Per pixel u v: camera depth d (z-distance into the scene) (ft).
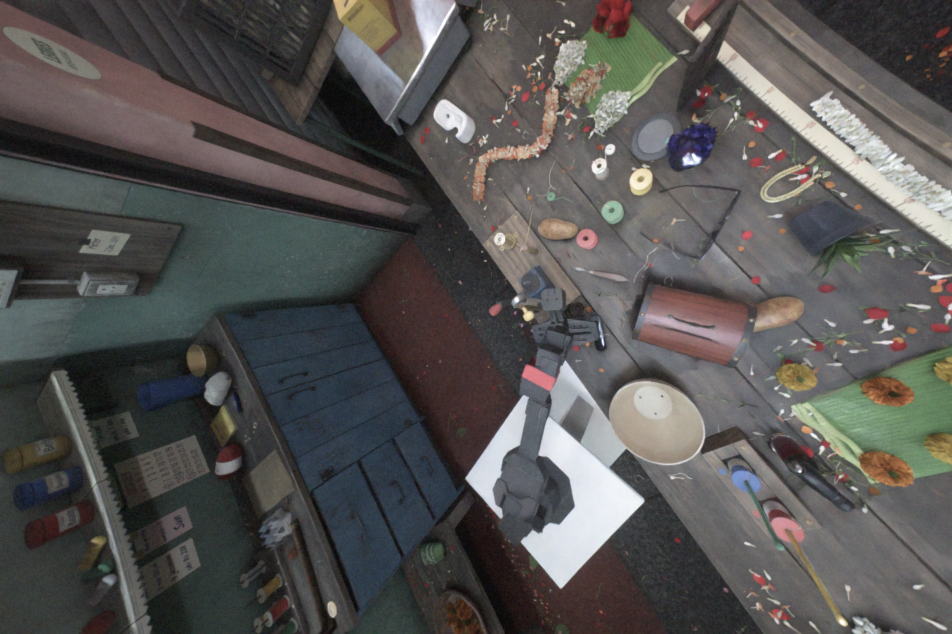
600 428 5.067
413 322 6.734
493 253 3.006
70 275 3.682
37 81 2.557
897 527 2.062
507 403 5.859
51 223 3.223
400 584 6.058
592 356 2.727
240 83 5.080
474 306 5.988
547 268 2.775
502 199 2.979
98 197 3.242
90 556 3.926
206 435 5.381
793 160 2.069
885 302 1.971
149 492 4.701
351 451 5.218
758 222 2.165
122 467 4.687
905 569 2.075
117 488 4.568
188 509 4.829
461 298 6.107
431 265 6.366
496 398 5.959
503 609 6.292
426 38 2.714
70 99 2.679
